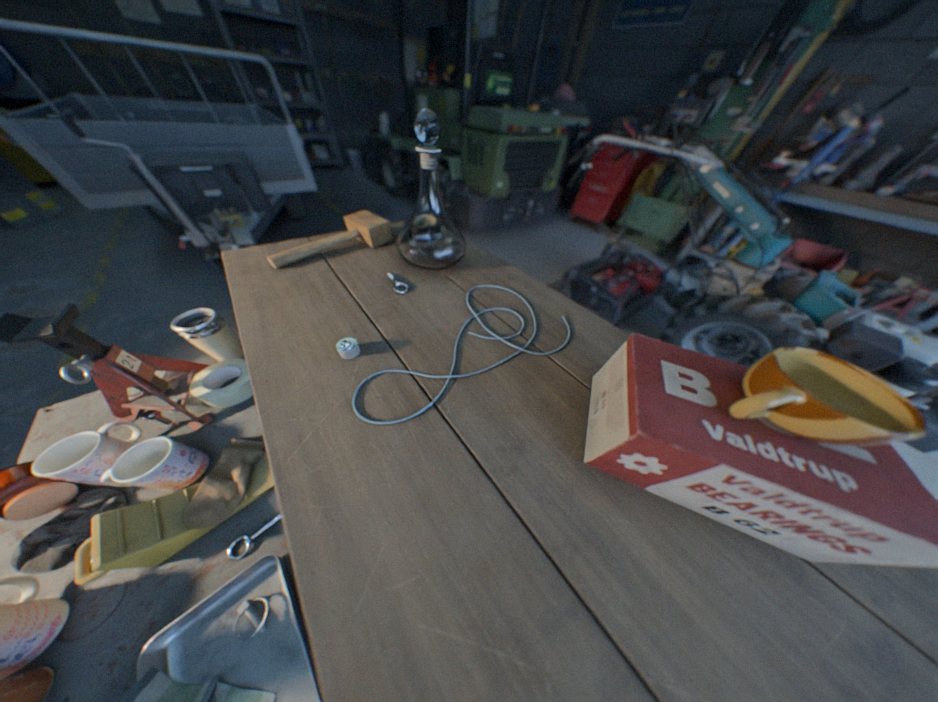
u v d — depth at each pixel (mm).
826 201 1708
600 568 232
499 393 361
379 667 183
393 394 346
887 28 1640
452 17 3986
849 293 1142
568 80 3135
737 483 211
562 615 209
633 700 181
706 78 2052
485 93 2191
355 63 3786
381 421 314
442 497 263
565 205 3829
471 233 2759
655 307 1983
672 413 233
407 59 4094
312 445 290
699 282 2350
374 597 208
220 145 1530
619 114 2892
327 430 304
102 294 1586
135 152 1368
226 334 609
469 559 229
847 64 1789
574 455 305
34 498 405
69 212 2360
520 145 2113
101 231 2152
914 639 215
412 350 408
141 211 2499
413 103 2879
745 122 1926
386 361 387
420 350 409
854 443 196
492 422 328
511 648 194
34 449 502
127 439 529
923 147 1710
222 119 2401
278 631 360
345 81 3847
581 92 3084
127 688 320
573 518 259
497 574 224
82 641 343
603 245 2811
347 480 267
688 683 189
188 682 324
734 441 218
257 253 588
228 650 345
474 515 254
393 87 4228
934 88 1609
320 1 3195
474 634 198
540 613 209
